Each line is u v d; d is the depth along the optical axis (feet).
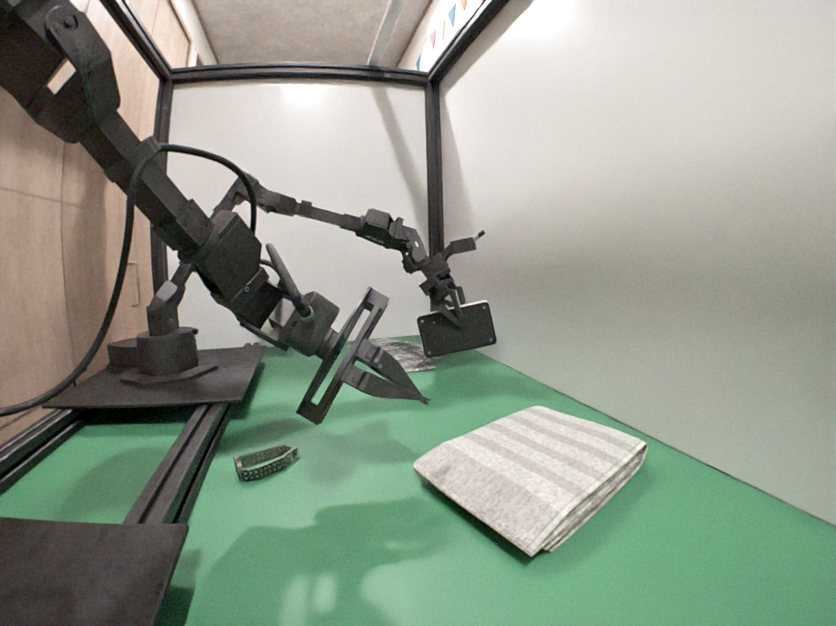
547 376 2.155
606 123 1.481
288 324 0.916
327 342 1.092
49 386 1.672
